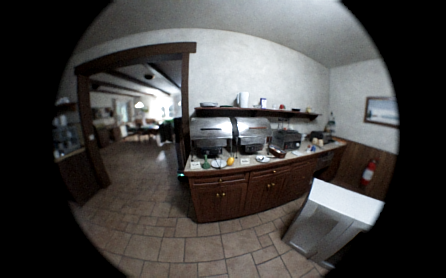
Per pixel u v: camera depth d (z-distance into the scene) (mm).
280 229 884
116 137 3629
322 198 534
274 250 658
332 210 418
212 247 737
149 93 4935
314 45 1006
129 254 458
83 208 633
